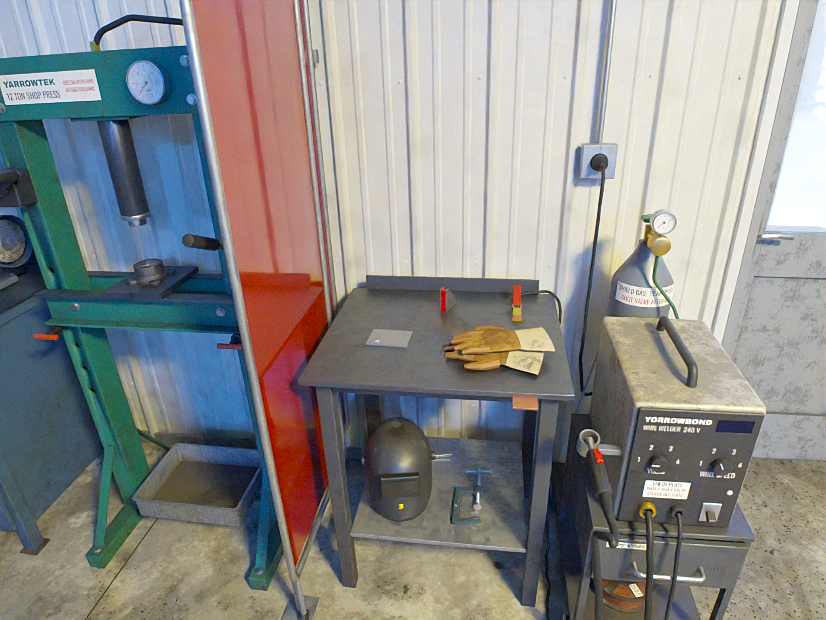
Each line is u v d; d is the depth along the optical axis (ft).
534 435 6.539
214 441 7.995
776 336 6.700
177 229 6.603
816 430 7.149
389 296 6.065
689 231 5.741
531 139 5.566
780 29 4.767
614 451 4.071
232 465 7.087
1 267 6.325
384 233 6.247
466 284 6.085
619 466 4.117
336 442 4.981
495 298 5.934
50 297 5.494
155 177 6.342
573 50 5.145
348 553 5.634
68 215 5.440
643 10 4.907
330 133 5.831
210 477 6.890
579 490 4.908
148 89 4.310
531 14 5.066
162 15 5.529
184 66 4.278
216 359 7.393
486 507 5.804
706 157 5.394
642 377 4.040
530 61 5.247
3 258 5.927
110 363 6.151
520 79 5.319
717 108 5.178
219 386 7.595
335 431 4.927
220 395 7.665
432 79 5.445
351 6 5.242
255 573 5.855
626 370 4.146
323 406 4.817
